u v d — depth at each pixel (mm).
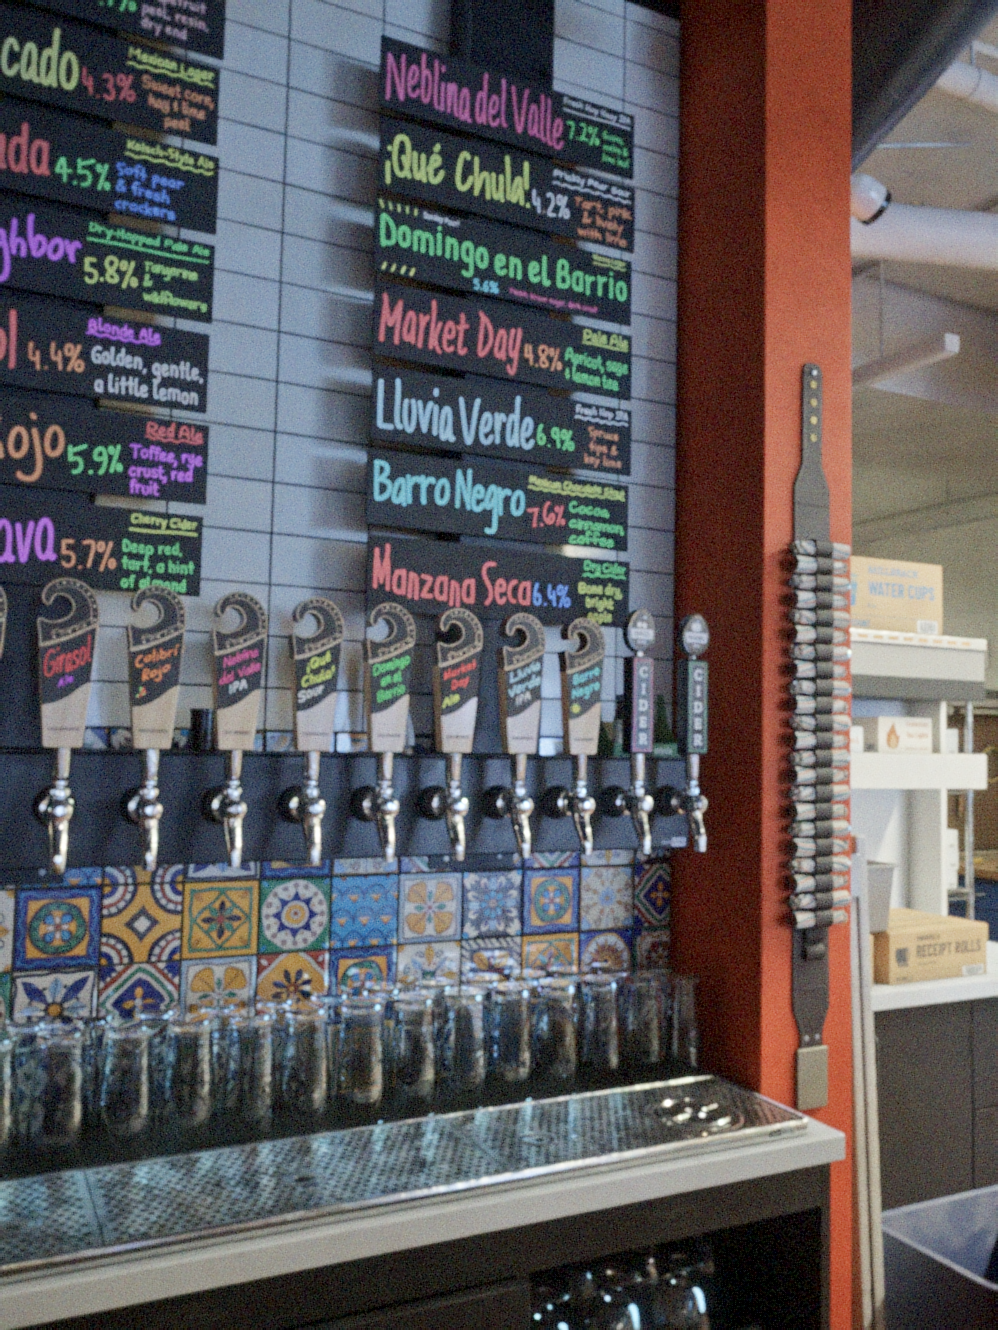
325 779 1534
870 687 2892
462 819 1537
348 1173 1318
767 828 1742
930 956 2522
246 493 1638
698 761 1729
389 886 1707
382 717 1493
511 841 1659
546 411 1753
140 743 1350
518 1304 1304
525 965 1807
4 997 1458
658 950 1926
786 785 1764
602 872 1883
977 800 5624
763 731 1749
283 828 1503
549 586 1739
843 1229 1771
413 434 1647
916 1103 2447
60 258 1434
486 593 1689
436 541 1655
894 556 8746
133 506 1564
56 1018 1485
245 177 1662
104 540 1441
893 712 3281
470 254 1705
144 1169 1317
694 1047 1766
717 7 1953
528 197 1759
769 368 1792
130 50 1487
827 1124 1767
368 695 1493
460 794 1625
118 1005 1521
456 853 1512
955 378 4509
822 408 1834
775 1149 1483
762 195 1814
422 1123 1492
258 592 1639
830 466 1841
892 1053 2423
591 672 1645
